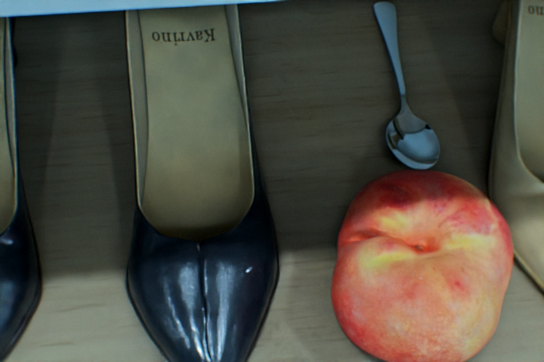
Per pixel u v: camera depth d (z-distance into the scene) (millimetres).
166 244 381
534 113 442
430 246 351
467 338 333
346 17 506
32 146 438
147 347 384
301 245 419
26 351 379
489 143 463
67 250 408
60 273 401
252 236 390
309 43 492
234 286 375
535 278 413
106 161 437
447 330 329
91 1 161
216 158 414
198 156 412
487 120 472
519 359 396
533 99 441
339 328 397
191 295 370
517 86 439
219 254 378
